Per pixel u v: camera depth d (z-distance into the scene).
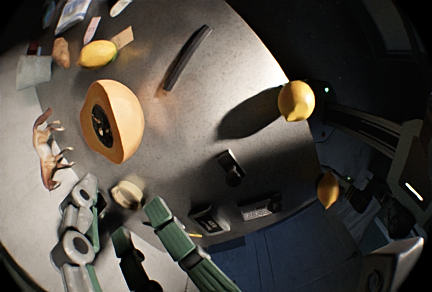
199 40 0.170
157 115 0.236
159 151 0.263
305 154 0.241
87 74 0.205
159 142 0.256
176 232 0.089
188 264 0.071
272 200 0.280
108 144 0.187
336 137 1.074
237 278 1.365
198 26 0.171
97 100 0.148
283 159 0.250
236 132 0.237
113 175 0.304
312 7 0.585
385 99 0.733
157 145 0.258
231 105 0.220
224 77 0.204
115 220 0.394
